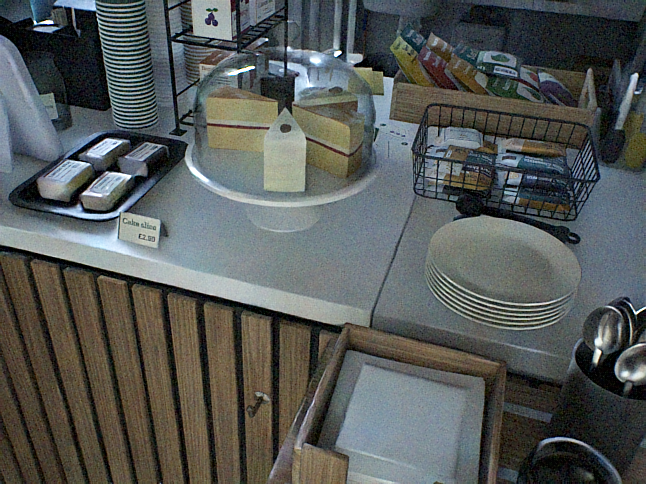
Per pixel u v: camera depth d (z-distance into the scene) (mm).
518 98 1257
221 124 936
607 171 1177
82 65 1262
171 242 924
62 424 1163
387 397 679
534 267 832
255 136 943
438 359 720
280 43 3533
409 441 632
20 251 980
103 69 1274
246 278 860
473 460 622
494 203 1060
